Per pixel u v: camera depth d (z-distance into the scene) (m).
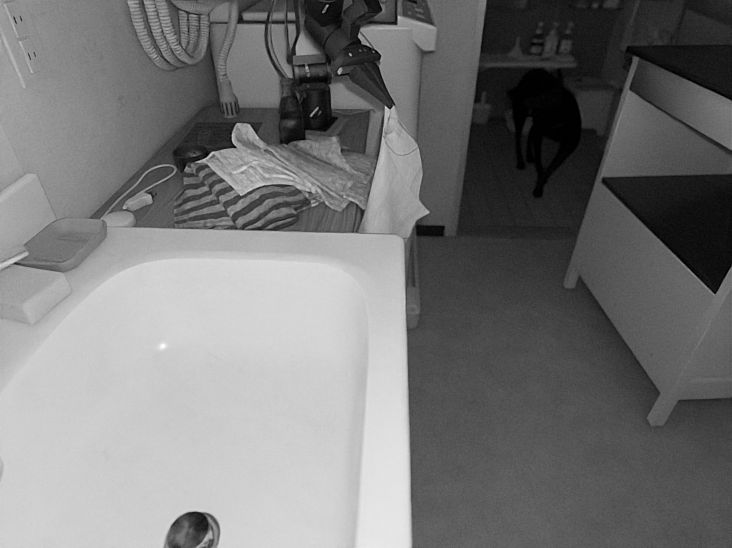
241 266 0.660
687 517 1.200
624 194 1.539
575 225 2.337
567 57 3.120
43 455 0.519
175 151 0.928
